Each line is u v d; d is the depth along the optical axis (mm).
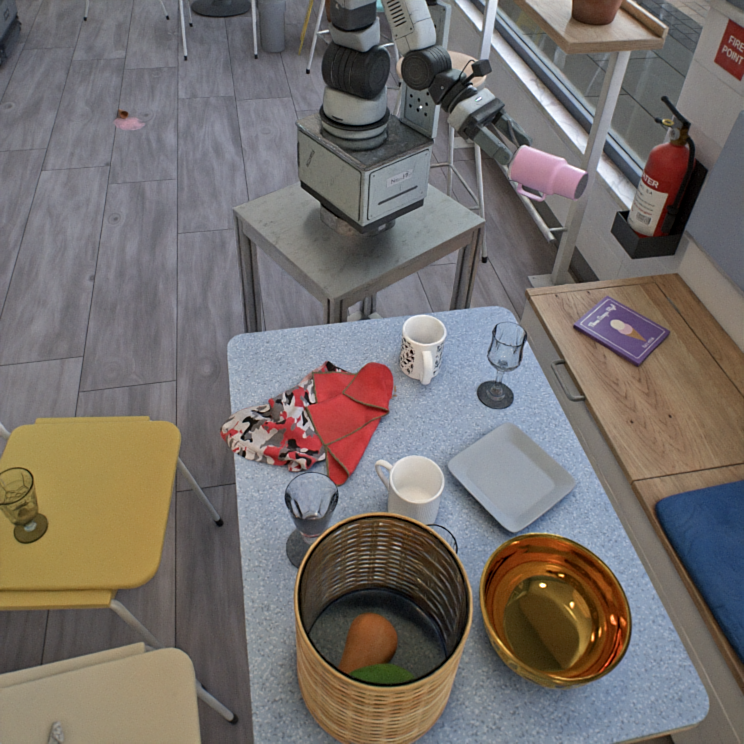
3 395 2243
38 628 1702
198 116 3677
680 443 1620
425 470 1132
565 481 1176
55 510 1435
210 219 2989
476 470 1199
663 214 2060
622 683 954
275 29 4233
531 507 1146
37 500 1451
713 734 1344
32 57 4179
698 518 1426
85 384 2286
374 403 1288
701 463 1580
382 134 1615
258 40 4458
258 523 1122
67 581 1324
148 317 2528
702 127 1979
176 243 2858
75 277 2684
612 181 2465
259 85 3972
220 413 2210
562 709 929
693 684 954
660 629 1011
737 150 1772
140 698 1176
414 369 1345
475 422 1285
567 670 957
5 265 2727
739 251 1780
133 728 1141
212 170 3283
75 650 1667
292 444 1232
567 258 2629
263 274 2725
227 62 4195
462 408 1309
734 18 1803
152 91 3881
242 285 1937
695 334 1898
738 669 1246
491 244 2907
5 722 1141
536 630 1000
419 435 1260
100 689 1184
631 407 1697
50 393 2254
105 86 3913
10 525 1407
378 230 1711
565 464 1221
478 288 2695
